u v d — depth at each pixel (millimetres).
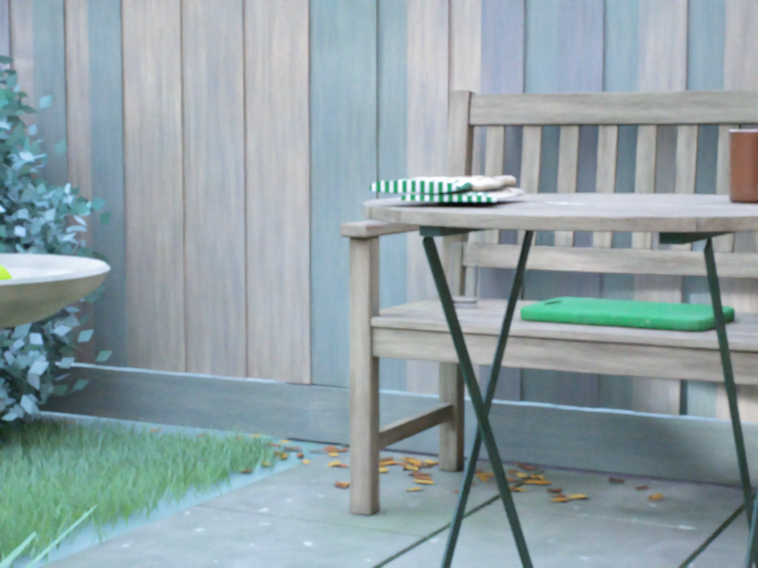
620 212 1675
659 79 3362
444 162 3627
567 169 3371
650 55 3366
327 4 3745
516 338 2923
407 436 3280
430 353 3013
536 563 2760
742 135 1893
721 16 3294
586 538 2933
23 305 1849
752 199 1893
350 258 3067
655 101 3272
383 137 3707
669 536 2947
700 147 3343
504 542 2904
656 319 2852
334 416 3831
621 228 1601
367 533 2968
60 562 2765
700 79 3329
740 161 1898
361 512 3110
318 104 3783
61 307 1958
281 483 3402
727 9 3278
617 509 3164
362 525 3032
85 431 3841
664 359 2788
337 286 3806
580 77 3448
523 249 2185
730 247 3196
